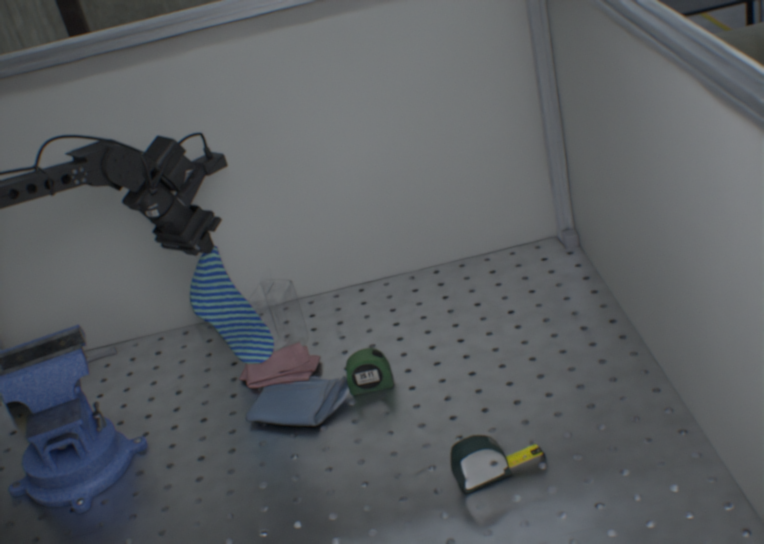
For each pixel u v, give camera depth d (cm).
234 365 178.5
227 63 168.5
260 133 175.3
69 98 168.4
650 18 108.6
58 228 180.0
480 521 130.8
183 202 156.0
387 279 192.1
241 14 161.7
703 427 135.5
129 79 168.0
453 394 155.9
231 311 167.7
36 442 150.9
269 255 187.5
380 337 174.7
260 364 171.7
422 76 173.4
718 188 107.4
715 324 119.7
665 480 130.0
